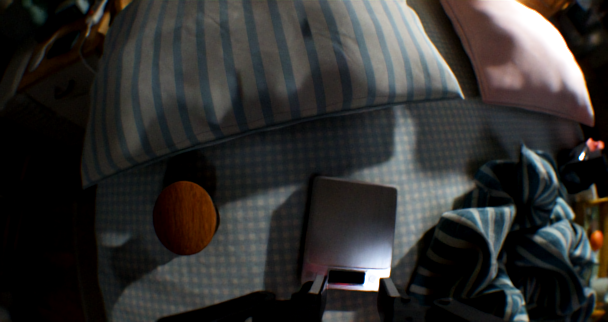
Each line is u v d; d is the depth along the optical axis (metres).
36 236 0.647
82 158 0.234
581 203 0.326
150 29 0.248
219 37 0.248
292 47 0.259
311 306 0.077
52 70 0.336
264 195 0.323
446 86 0.311
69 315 0.569
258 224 0.312
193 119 0.247
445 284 0.291
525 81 0.318
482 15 0.346
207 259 0.293
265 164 0.335
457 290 0.234
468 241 0.252
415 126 0.371
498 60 0.333
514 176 0.327
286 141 0.347
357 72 0.270
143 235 0.289
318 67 0.267
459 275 0.289
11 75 0.314
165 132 0.251
